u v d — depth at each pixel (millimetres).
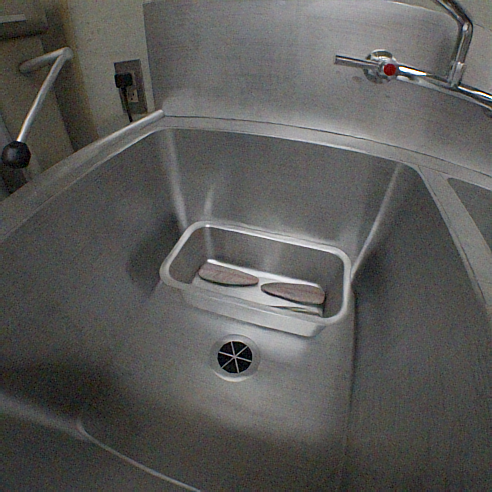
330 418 329
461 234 199
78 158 279
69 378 287
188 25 307
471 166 328
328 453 290
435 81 242
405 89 293
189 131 380
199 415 331
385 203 368
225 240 512
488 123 272
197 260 527
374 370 302
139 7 313
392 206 361
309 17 264
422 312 225
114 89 444
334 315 385
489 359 117
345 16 250
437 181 279
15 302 200
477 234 201
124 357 389
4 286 185
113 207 331
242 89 368
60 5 312
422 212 271
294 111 372
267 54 318
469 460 97
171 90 396
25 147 257
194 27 308
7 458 98
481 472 84
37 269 224
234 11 280
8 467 89
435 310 201
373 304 384
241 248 513
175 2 282
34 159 392
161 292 495
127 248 385
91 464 185
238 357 402
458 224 211
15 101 310
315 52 298
